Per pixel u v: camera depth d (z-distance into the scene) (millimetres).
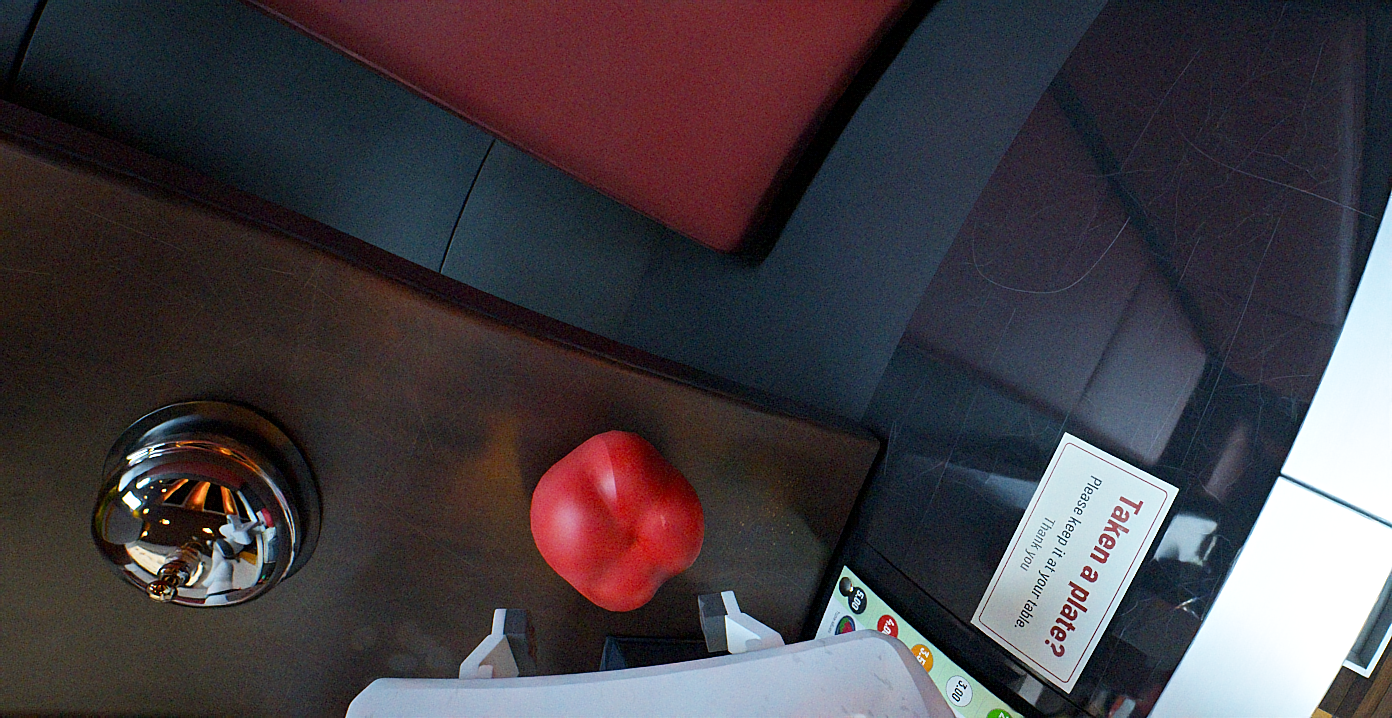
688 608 266
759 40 375
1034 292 356
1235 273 303
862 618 341
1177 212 328
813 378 434
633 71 294
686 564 188
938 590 333
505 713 73
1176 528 283
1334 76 305
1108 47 391
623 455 166
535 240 521
